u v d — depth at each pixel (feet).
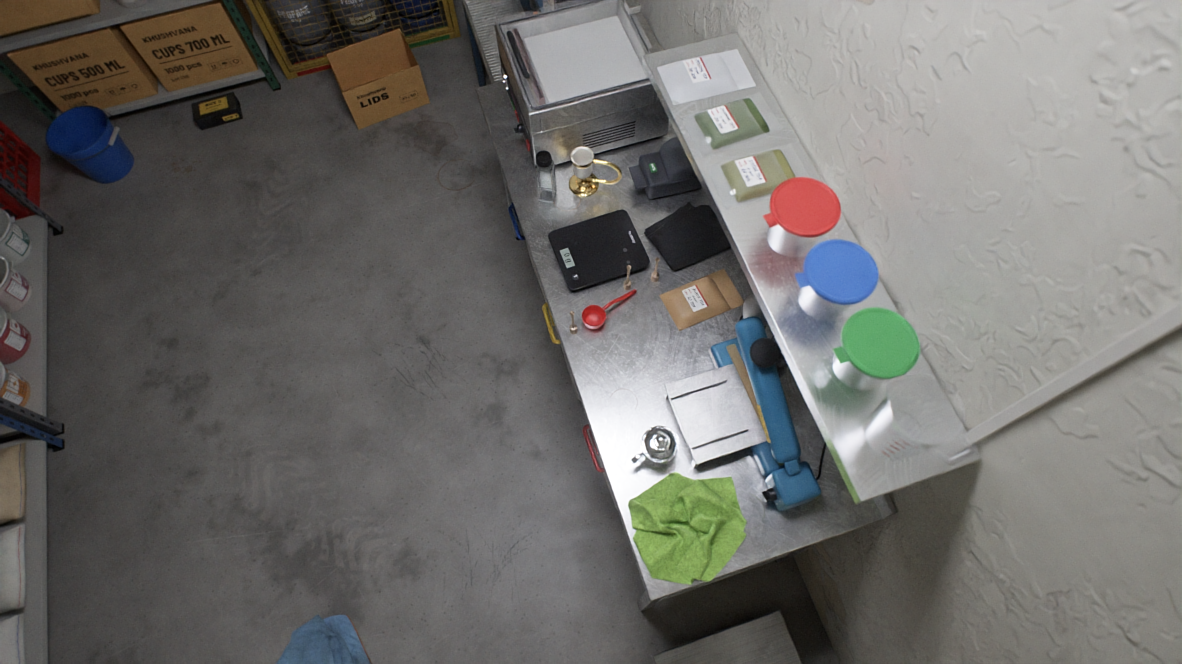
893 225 4.237
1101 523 3.291
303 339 9.247
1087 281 2.974
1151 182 2.563
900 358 3.917
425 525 8.206
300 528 8.215
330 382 8.984
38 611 7.496
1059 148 2.915
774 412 5.181
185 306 9.488
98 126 10.283
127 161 10.364
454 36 11.472
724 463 5.599
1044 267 3.184
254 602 7.876
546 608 7.800
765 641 7.377
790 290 4.505
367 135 10.674
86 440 8.713
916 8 3.492
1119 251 2.780
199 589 7.944
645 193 6.709
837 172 4.679
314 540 8.155
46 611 7.566
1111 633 3.428
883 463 4.023
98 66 9.861
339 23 11.538
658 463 5.406
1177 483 2.823
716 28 5.848
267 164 10.478
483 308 9.391
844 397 4.195
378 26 11.287
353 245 9.847
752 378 5.219
